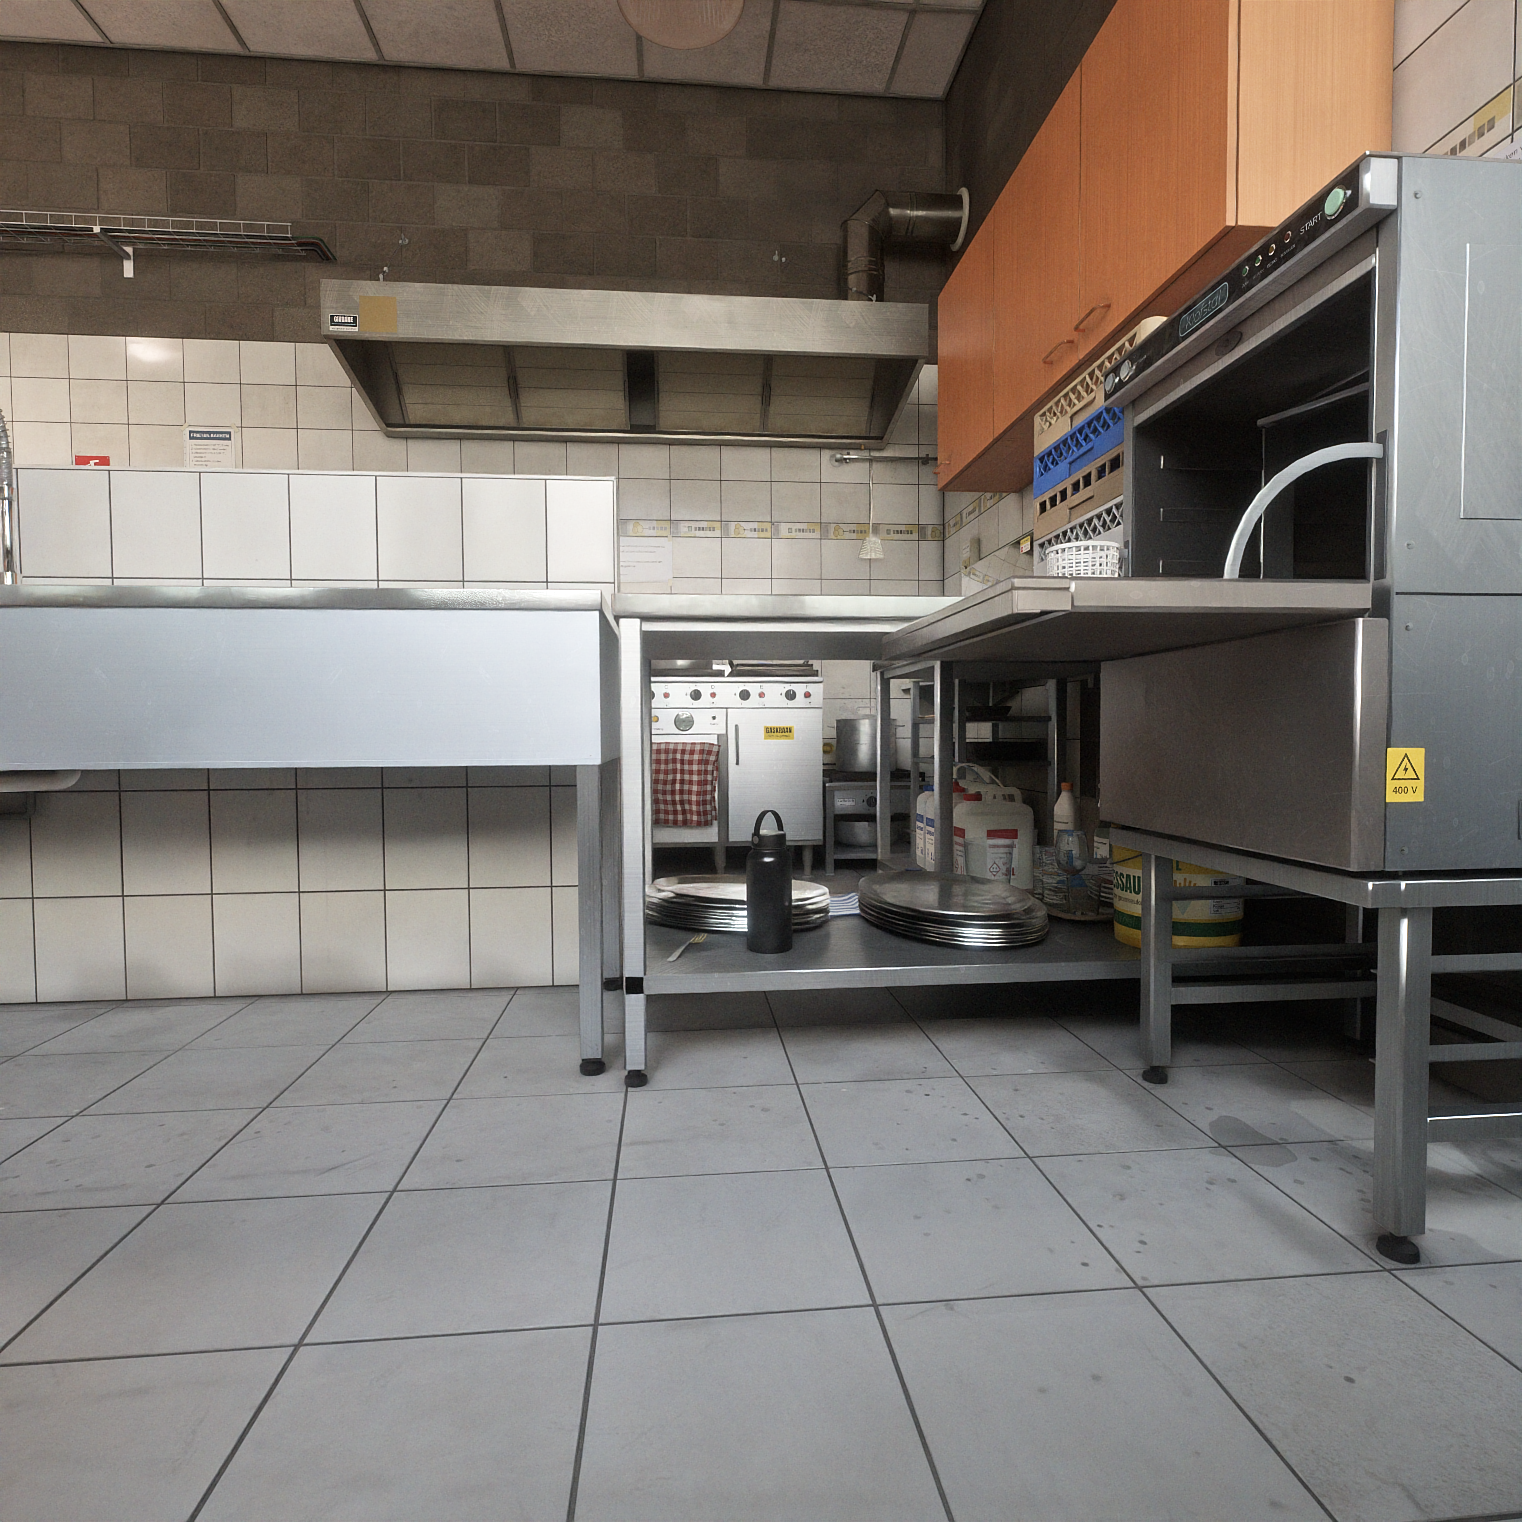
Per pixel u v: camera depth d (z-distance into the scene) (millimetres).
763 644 1773
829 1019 1897
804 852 3747
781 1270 1011
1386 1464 739
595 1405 809
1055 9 3098
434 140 4116
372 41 3936
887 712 2910
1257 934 1812
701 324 3496
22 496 2006
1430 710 971
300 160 4061
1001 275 2738
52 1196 1184
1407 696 968
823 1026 1852
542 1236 1083
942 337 3336
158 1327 920
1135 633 1148
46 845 2038
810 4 3757
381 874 2112
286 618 1507
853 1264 1021
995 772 3615
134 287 4014
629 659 1510
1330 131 1642
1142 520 1503
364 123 4081
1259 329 1174
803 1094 1504
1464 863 982
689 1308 945
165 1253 1052
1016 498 3469
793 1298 961
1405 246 949
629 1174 1234
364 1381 841
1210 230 1680
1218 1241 1063
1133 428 1494
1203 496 1512
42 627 1471
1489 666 976
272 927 2093
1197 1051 1694
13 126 3942
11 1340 904
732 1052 1704
